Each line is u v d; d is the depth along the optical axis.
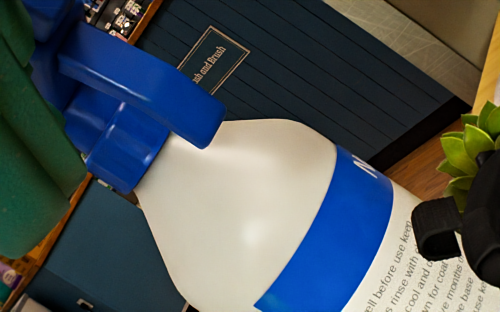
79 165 0.074
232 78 3.314
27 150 0.065
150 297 4.674
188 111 0.237
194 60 3.307
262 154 0.261
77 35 0.236
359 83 3.081
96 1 5.873
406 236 0.265
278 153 0.261
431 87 2.962
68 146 0.071
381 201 0.268
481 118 0.347
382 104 3.120
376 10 0.737
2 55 0.057
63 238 4.588
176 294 4.748
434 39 0.737
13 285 5.015
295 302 0.257
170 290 4.742
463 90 0.770
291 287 0.255
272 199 0.253
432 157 3.107
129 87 0.232
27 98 0.062
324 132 3.360
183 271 0.266
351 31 2.903
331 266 0.255
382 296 0.258
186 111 0.236
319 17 2.908
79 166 0.074
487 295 0.270
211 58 3.262
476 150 0.347
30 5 0.215
